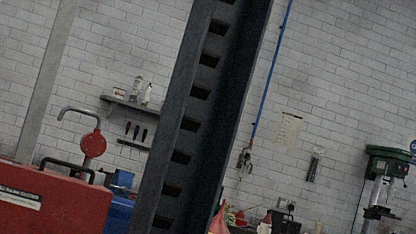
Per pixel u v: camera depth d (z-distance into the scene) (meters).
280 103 6.901
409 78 7.297
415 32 7.304
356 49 7.116
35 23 6.234
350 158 7.129
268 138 6.875
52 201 2.530
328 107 7.045
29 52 6.226
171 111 2.453
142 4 6.497
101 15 6.395
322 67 7.016
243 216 6.614
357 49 7.119
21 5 6.195
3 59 6.165
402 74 7.272
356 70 7.122
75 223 2.545
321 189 7.048
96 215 2.559
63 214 2.537
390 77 7.233
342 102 7.087
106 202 2.565
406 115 7.298
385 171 6.765
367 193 7.194
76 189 2.546
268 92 6.863
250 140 6.775
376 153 6.952
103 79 6.416
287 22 6.900
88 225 2.553
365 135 7.169
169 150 2.375
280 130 6.906
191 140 2.569
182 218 2.567
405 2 7.262
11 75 6.188
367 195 7.195
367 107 7.168
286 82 6.913
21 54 6.207
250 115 6.818
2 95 6.171
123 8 6.449
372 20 7.159
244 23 2.605
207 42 2.576
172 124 2.410
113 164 6.461
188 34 2.517
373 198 6.935
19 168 2.509
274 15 6.860
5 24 6.161
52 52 2.827
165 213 2.549
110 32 6.422
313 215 7.031
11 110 6.196
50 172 2.717
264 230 4.480
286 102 6.918
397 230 7.259
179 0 6.593
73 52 6.334
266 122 6.865
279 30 6.879
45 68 2.822
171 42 6.583
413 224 7.358
